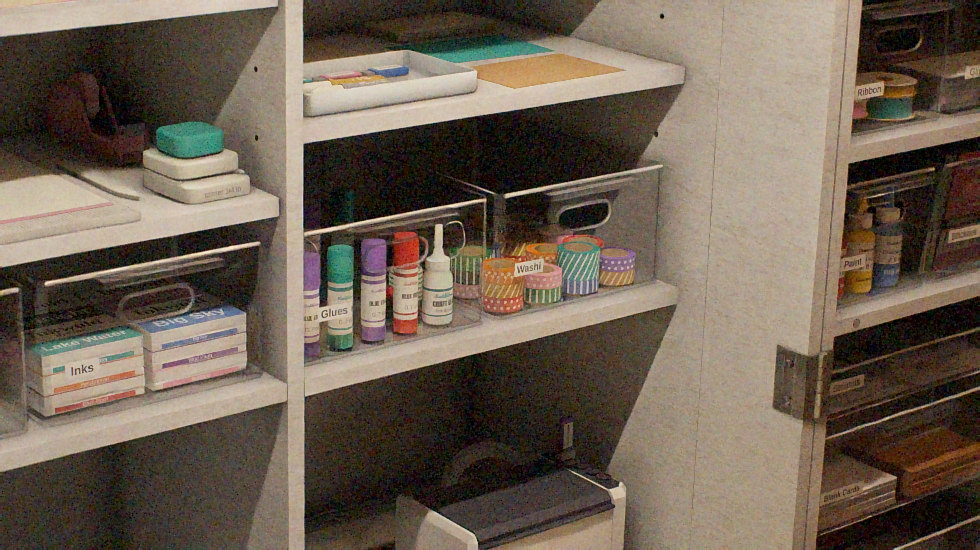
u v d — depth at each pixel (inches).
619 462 89.41
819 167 76.63
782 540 81.90
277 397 72.28
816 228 77.32
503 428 95.94
